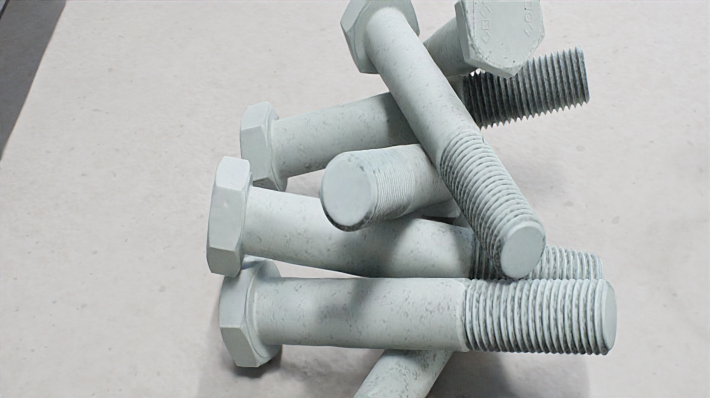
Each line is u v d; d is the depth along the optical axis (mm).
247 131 484
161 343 460
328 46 603
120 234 508
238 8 636
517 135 539
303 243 419
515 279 391
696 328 446
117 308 475
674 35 590
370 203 360
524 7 424
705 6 608
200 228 508
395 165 389
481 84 469
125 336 464
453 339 394
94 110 577
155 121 566
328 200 364
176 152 547
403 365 411
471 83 471
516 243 381
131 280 487
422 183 417
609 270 472
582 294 374
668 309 454
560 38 595
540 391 429
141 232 508
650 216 494
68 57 613
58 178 540
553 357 441
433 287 400
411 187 404
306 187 523
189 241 502
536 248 385
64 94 589
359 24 484
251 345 430
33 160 551
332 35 610
